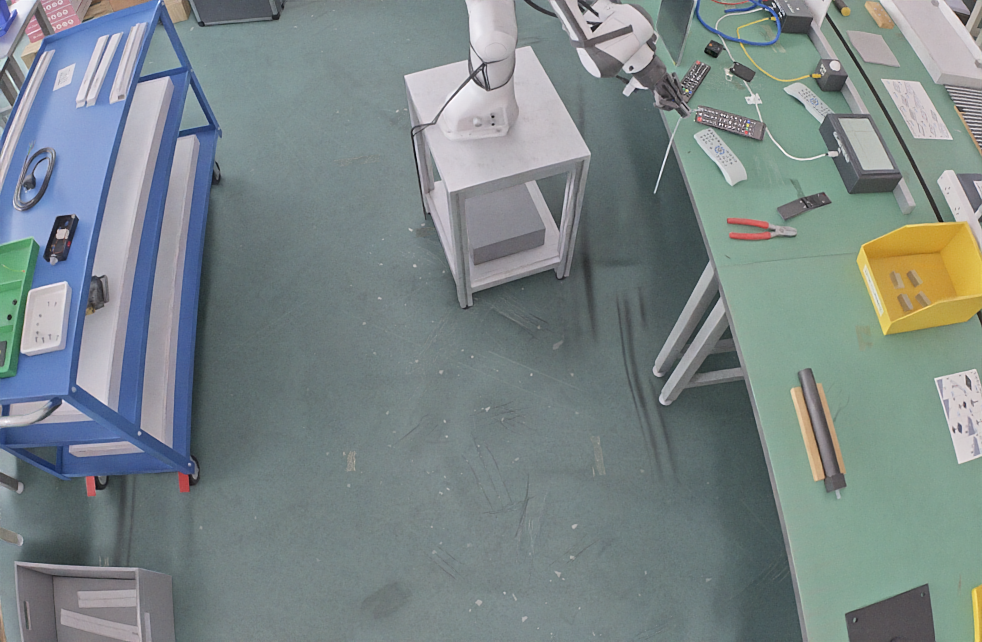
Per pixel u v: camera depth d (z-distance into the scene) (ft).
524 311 7.484
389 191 8.208
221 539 6.357
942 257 4.819
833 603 3.724
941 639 3.533
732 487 6.603
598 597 6.148
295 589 6.161
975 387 4.340
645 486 6.625
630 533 6.419
